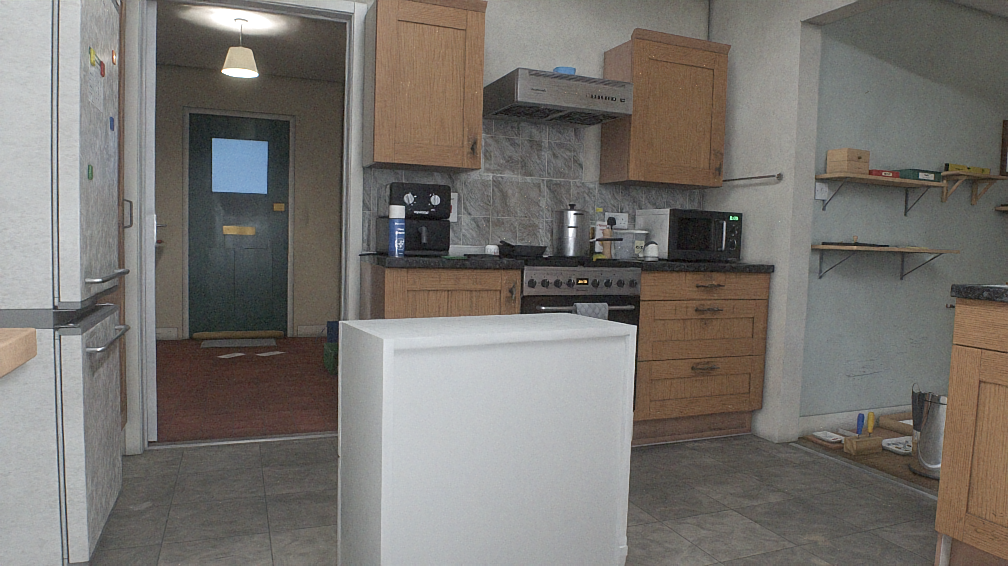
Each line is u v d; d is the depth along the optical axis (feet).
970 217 12.762
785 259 10.907
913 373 12.466
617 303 9.994
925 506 8.375
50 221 5.440
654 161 11.270
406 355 5.136
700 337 10.761
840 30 11.102
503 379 5.602
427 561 5.367
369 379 5.255
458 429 5.419
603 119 10.915
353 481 5.651
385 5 9.367
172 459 9.336
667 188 12.551
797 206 10.810
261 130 20.119
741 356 11.089
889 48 11.575
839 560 6.877
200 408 12.098
